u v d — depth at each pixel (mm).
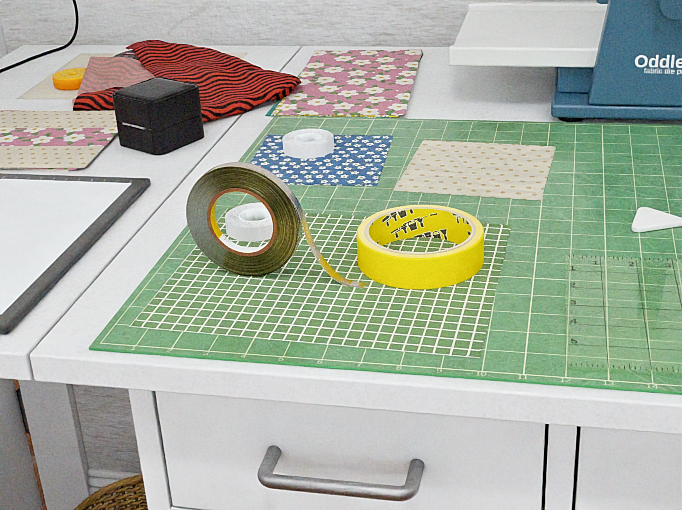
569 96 1053
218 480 748
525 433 673
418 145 999
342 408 695
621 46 993
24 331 721
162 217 884
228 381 668
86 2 1446
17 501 1805
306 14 1387
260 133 1053
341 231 834
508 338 676
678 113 1010
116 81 1238
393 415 689
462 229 791
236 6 1402
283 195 732
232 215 842
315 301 733
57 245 826
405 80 1180
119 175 976
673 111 1010
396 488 674
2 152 1037
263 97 1125
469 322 696
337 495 684
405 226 811
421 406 645
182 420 730
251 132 1064
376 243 754
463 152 976
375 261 747
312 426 708
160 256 816
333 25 1385
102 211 882
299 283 758
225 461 738
